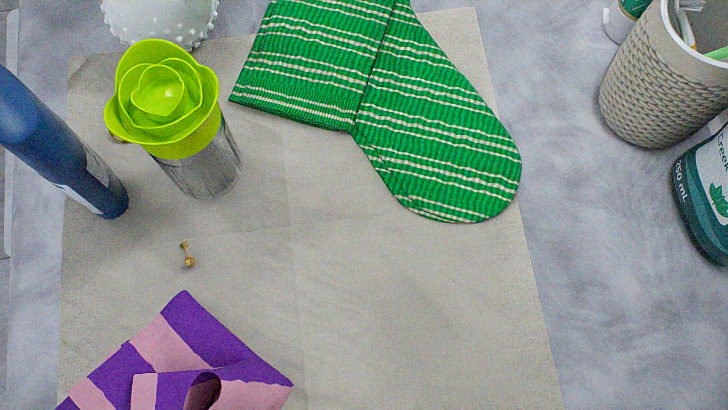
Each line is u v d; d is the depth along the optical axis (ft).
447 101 1.419
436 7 1.539
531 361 1.246
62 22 1.549
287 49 1.454
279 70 1.450
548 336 1.264
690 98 1.166
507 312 1.280
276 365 1.254
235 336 1.247
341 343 1.266
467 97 1.421
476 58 1.484
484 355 1.252
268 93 1.435
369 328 1.275
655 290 1.291
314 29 1.462
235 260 1.328
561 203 1.359
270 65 1.456
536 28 1.512
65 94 1.479
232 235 1.349
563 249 1.325
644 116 1.275
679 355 1.246
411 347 1.260
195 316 1.224
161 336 1.233
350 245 1.332
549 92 1.452
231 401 1.036
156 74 1.088
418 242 1.332
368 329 1.274
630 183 1.372
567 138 1.411
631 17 1.399
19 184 1.405
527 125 1.425
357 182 1.381
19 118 1.002
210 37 1.524
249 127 1.436
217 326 1.234
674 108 1.208
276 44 1.465
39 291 1.319
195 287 1.312
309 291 1.302
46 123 1.025
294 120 1.435
